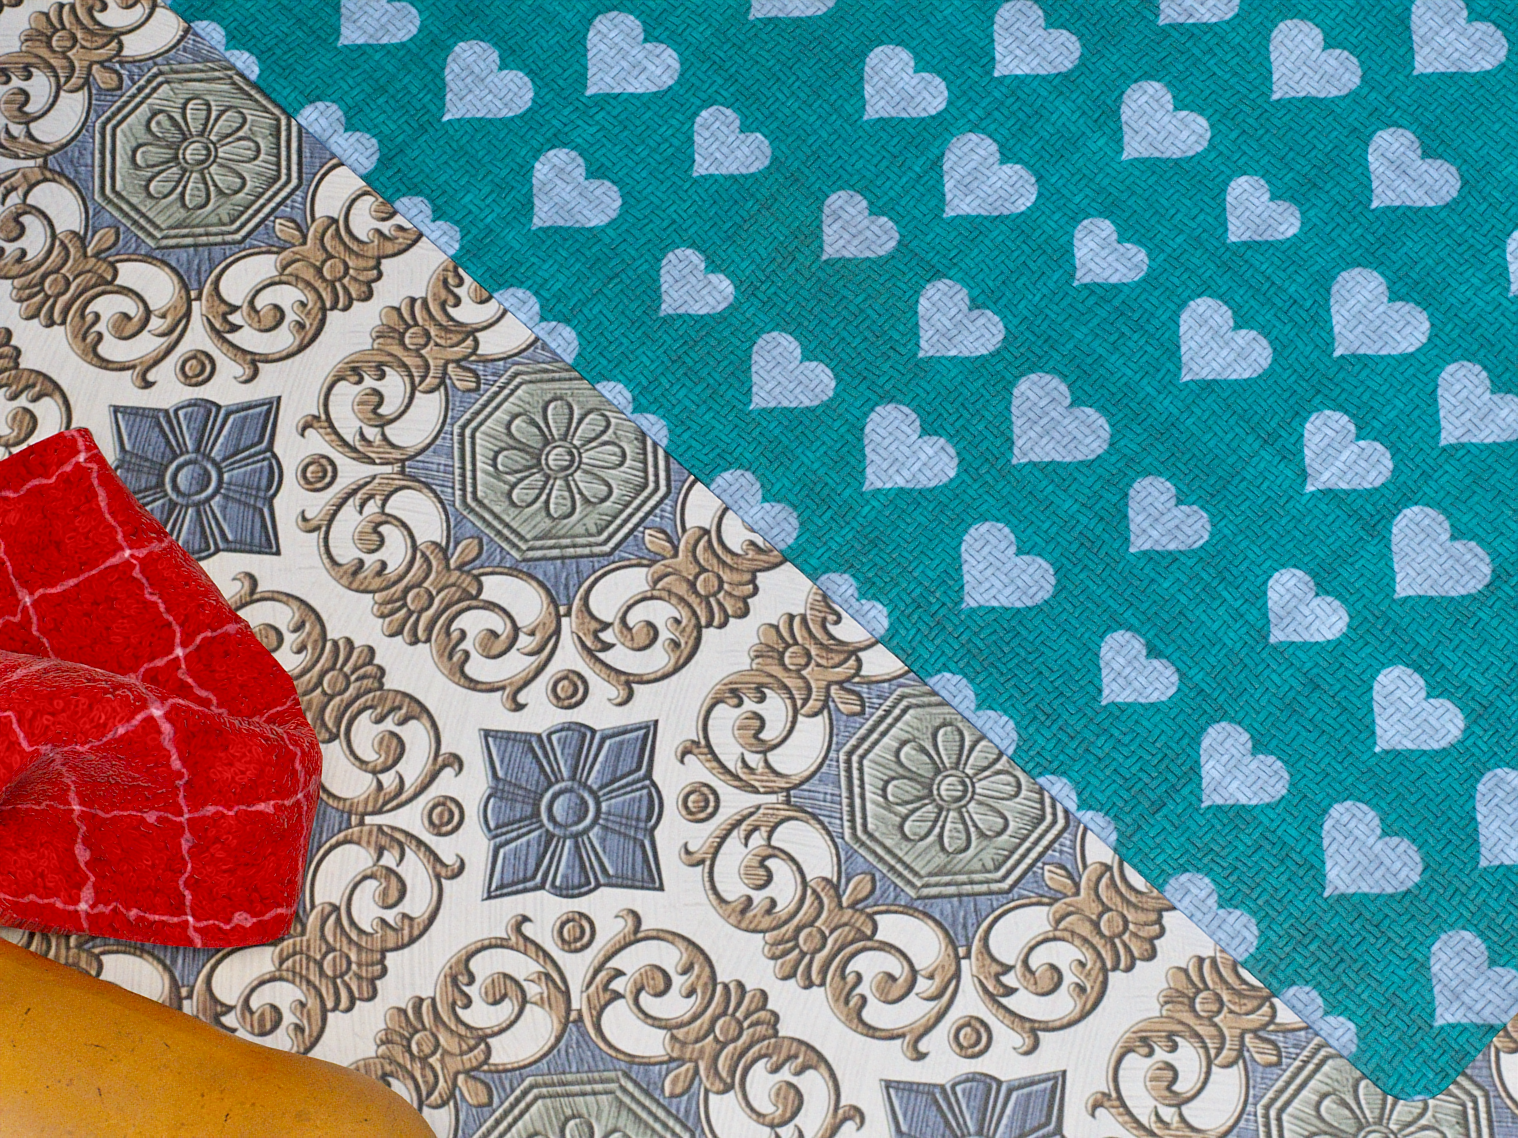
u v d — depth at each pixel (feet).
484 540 2.606
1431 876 2.489
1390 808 2.507
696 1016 2.476
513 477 2.623
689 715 2.554
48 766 2.430
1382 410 2.614
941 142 2.702
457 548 2.604
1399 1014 2.455
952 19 2.739
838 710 2.551
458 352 2.659
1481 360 2.625
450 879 2.516
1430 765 2.517
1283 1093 2.444
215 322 2.674
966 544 2.587
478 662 2.573
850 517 2.597
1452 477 2.594
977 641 2.560
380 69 2.739
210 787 2.434
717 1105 2.454
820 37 2.737
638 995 2.483
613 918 2.503
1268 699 2.538
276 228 2.700
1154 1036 2.461
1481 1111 2.436
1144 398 2.623
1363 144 2.691
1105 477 2.602
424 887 2.515
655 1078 2.461
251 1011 2.487
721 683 2.561
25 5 2.775
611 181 2.699
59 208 2.712
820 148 2.703
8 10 2.774
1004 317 2.649
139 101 2.742
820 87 2.722
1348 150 2.689
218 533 2.614
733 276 2.668
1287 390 2.622
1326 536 2.580
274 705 2.519
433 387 2.650
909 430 2.620
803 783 2.533
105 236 2.702
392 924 2.506
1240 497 2.593
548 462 2.626
